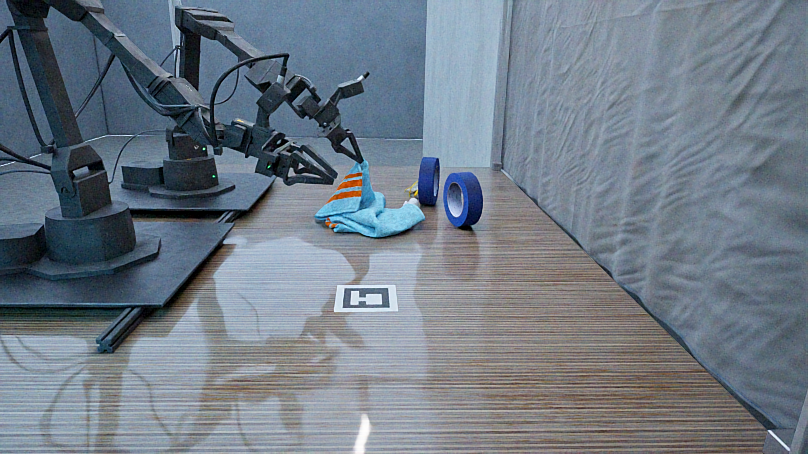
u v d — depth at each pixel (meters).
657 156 0.796
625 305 0.822
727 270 0.619
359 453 0.505
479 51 2.555
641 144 0.827
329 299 0.822
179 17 1.156
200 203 1.236
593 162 1.025
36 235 0.855
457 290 0.863
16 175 5.507
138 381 0.608
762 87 0.567
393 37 7.976
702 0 0.678
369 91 8.204
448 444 0.519
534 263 0.985
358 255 1.006
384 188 1.522
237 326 0.735
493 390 0.605
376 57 8.055
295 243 1.063
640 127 0.831
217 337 0.705
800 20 0.517
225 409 0.563
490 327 0.747
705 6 0.671
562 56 1.217
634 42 0.864
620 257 0.892
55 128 0.826
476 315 0.781
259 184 1.427
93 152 0.888
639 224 0.843
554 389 0.609
